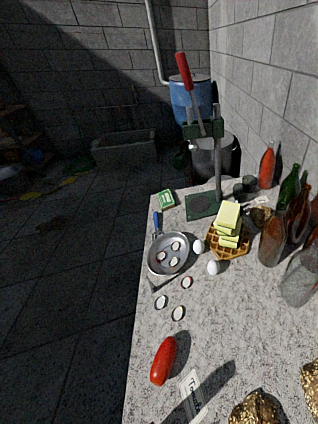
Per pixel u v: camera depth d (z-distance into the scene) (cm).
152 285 52.2
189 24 205.4
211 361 42.6
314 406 36.2
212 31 197.2
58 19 172.5
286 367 42.0
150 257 60.8
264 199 86.7
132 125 246.6
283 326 48.1
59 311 107.4
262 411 35.5
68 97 207.9
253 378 40.6
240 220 67.7
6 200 172.6
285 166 87.4
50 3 165.6
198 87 192.1
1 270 125.6
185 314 49.9
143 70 215.9
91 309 108.4
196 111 54.1
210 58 227.8
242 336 46.3
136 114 240.5
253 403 36.5
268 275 58.6
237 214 59.5
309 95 64.7
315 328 47.9
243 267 60.5
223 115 200.8
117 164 222.2
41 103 203.3
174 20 199.4
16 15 163.4
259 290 55.0
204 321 48.7
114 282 120.7
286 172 87.2
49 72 191.2
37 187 195.9
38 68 186.9
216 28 180.2
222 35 161.8
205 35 215.9
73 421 76.6
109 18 182.8
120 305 110.3
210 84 205.7
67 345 95.5
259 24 93.3
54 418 77.3
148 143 219.8
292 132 77.9
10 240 144.6
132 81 218.6
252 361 42.7
